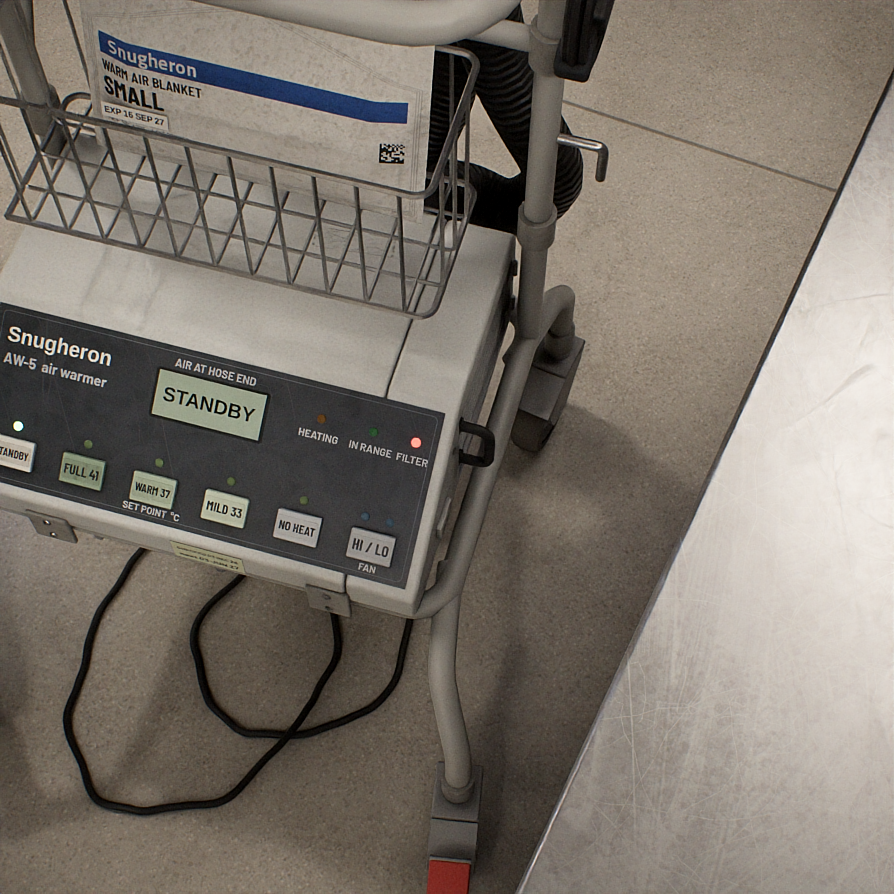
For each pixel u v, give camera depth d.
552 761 1.481
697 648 0.619
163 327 1.203
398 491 1.189
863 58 1.886
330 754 1.482
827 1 1.928
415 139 1.089
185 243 1.141
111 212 1.253
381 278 1.225
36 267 1.228
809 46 1.894
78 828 1.448
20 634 1.536
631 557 1.579
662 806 0.589
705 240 1.760
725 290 1.729
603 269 1.741
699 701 0.608
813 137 1.829
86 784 1.460
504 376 1.338
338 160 1.109
